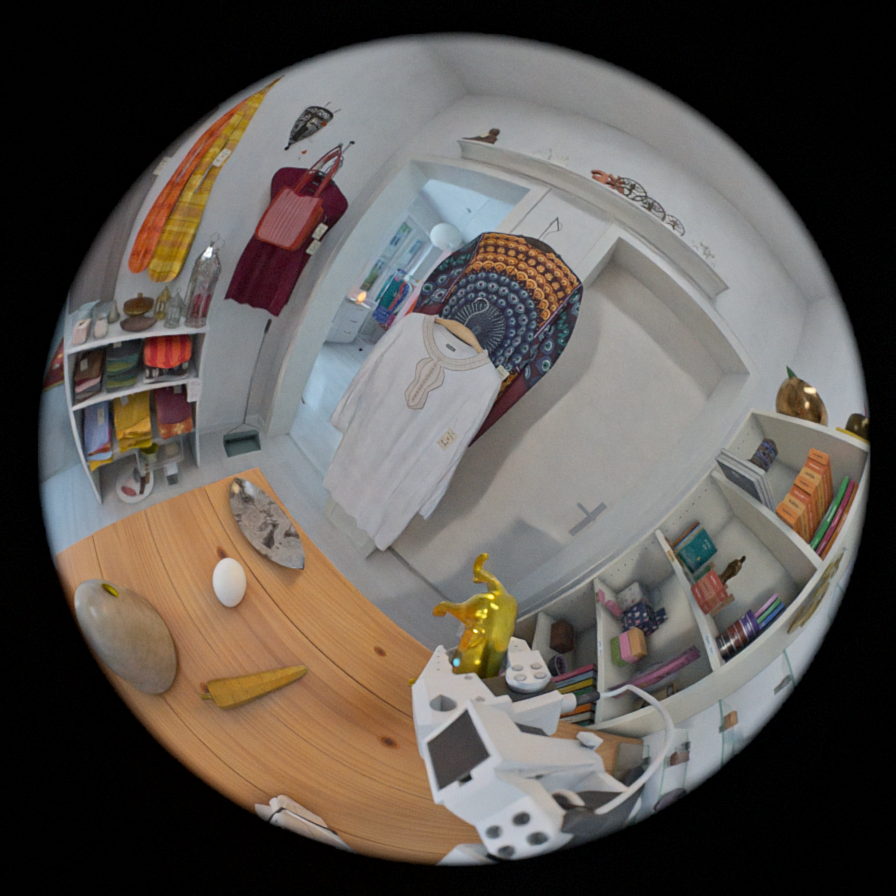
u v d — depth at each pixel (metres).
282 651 0.174
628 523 0.856
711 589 0.296
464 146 0.595
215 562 0.191
